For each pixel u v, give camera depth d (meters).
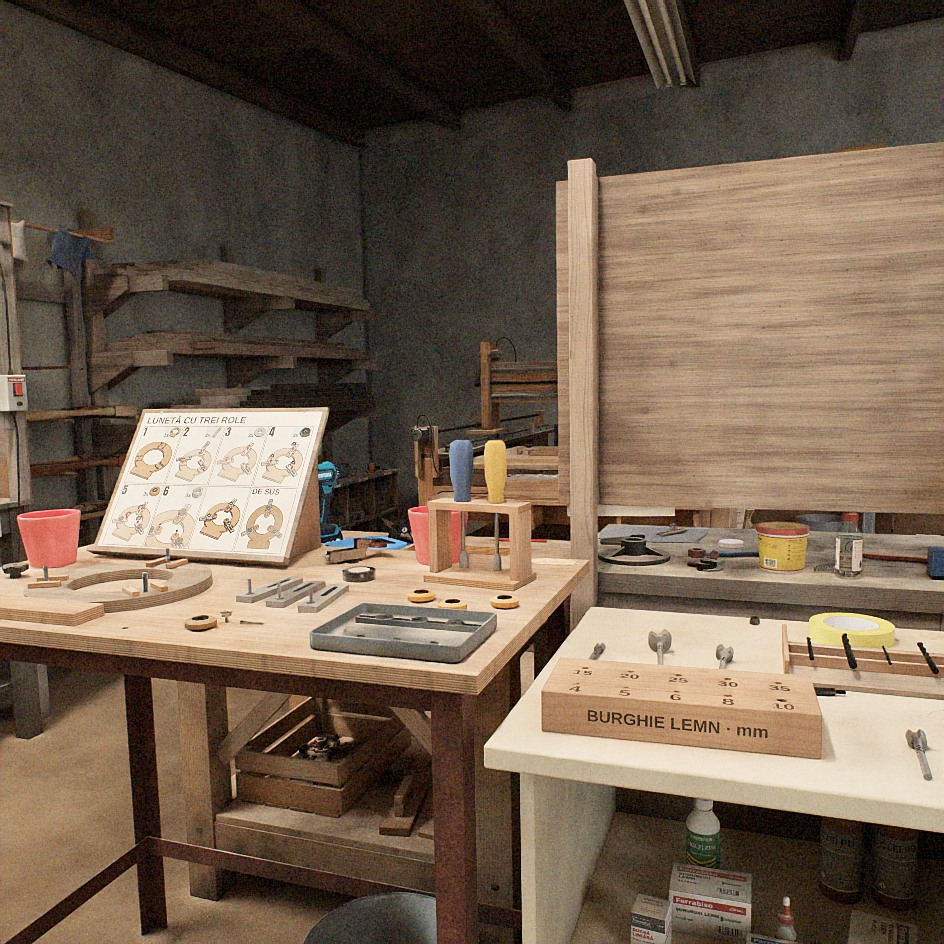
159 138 4.372
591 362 1.536
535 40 4.639
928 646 1.230
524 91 5.626
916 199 1.389
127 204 4.162
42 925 1.601
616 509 1.628
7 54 3.495
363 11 4.118
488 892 1.740
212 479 1.608
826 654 1.164
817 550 1.776
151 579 1.416
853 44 4.501
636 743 0.923
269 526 1.520
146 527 1.605
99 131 3.981
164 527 1.592
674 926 1.169
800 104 4.931
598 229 1.568
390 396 6.603
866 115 4.769
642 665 1.028
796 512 5.160
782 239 1.464
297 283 4.930
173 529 1.583
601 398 1.602
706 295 1.517
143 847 1.860
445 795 0.984
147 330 4.312
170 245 4.467
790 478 1.504
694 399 1.544
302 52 4.671
